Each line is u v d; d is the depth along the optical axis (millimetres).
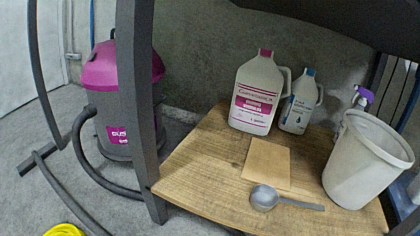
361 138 248
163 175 362
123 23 174
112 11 793
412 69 383
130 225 416
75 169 532
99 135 563
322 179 384
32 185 380
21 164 401
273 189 331
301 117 547
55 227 278
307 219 290
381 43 282
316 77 611
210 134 524
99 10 819
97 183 475
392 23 131
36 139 588
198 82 819
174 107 943
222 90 794
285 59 629
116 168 598
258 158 447
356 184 267
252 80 471
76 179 495
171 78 863
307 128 635
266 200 330
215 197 332
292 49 601
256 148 483
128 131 263
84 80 429
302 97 516
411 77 399
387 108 515
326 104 641
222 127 566
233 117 553
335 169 329
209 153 449
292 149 504
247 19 609
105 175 555
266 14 573
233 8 605
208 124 571
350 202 287
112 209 445
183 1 653
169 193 323
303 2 258
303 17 425
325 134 612
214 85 797
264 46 637
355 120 372
